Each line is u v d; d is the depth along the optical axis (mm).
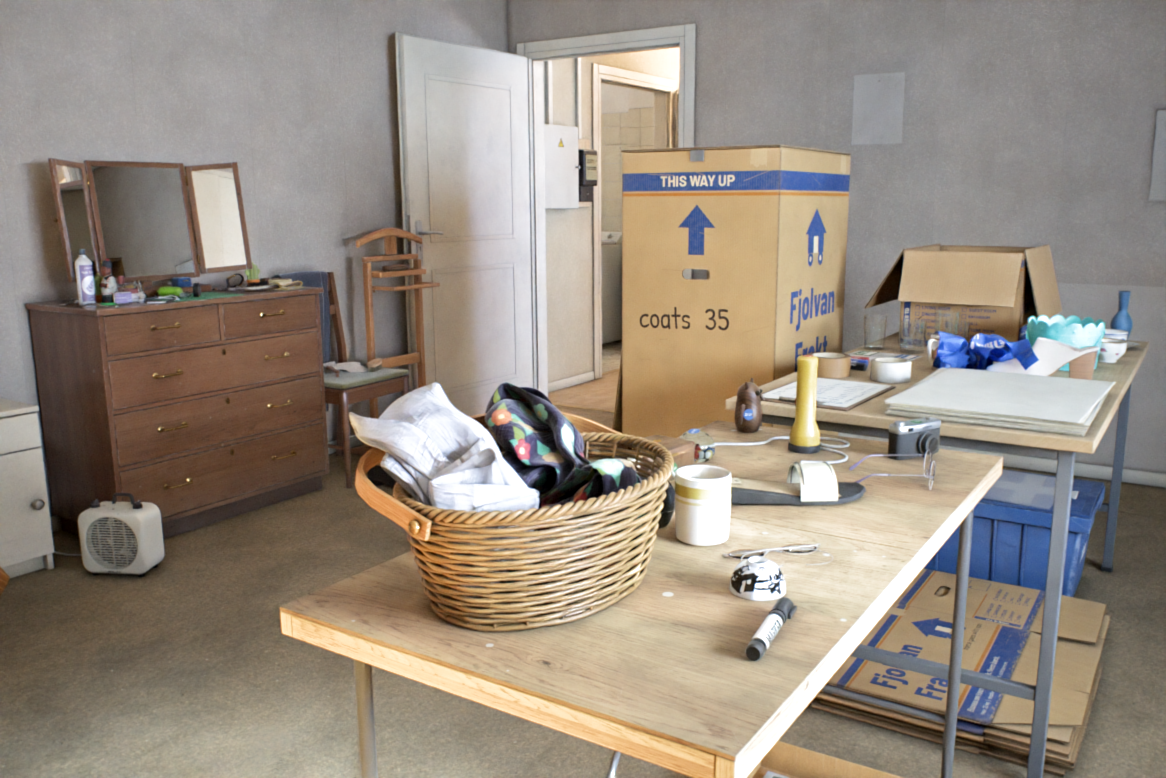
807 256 2938
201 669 2531
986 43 4187
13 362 3426
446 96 4935
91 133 3577
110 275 3335
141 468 3386
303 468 4004
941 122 4344
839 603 1166
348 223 4681
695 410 2975
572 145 6019
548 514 1036
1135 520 3672
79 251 3267
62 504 3534
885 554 1327
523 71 5403
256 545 3456
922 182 4433
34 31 3366
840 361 2425
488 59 5160
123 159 3693
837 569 1274
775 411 2115
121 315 3265
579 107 6170
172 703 2356
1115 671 2490
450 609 1095
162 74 3790
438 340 5082
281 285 3848
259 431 3797
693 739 871
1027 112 4146
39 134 3419
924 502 1555
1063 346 2387
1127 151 3966
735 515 1497
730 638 1074
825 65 4583
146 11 3706
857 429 2058
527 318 5672
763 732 895
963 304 2822
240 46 4073
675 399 3007
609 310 8200
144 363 3355
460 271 5158
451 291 5122
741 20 4769
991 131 4237
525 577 1063
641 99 7858
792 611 1113
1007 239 4276
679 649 1048
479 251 5268
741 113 4851
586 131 6302
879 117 4488
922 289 2891
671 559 1313
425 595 1196
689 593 1199
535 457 1281
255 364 3749
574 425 1413
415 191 4831
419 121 4801
